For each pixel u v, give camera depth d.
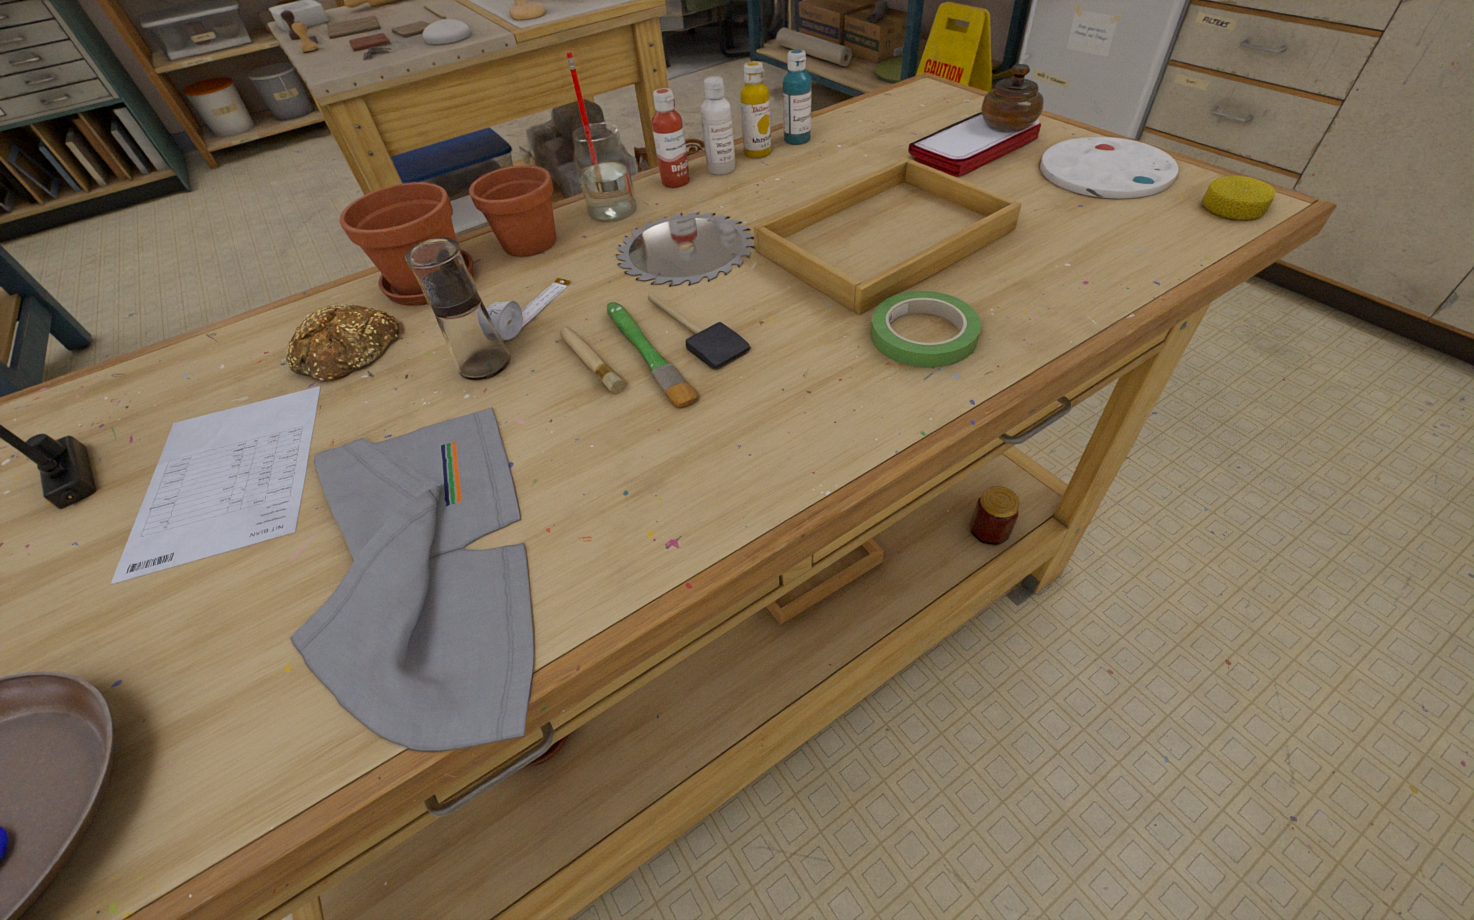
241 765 0.438
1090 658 1.311
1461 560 1.394
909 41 2.572
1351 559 1.415
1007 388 0.628
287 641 0.500
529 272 0.840
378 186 1.810
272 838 0.406
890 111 1.104
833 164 0.984
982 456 0.786
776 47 3.390
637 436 0.622
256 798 0.423
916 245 0.802
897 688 1.300
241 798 0.424
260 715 0.461
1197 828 1.101
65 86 2.802
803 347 0.694
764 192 0.940
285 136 3.676
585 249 0.868
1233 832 1.093
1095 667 1.298
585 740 1.032
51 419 0.708
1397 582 1.371
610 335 0.734
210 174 3.382
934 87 1.161
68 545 0.583
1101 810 1.130
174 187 3.241
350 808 0.414
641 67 2.020
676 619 0.498
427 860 0.934
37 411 0.720
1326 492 1.536
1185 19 1.889
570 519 0.560
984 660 1.325
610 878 0.942
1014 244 0.797
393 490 0.592
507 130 3.481
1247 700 1.234
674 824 0.959
